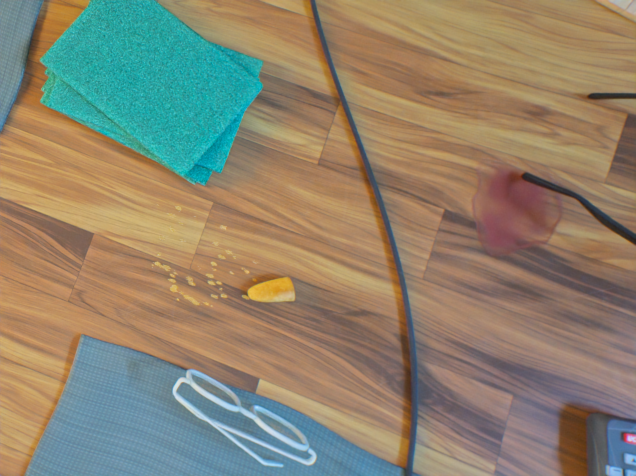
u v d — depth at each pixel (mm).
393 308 572
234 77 583
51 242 586
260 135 600
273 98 606
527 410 558
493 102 602
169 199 591
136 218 588
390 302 573
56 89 588
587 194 587
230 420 556
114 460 552
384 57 611
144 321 573
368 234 583
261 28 617
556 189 565
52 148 600
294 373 564
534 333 568
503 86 604
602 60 607
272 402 557
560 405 558
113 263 582
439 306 572
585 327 568
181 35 591
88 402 559
